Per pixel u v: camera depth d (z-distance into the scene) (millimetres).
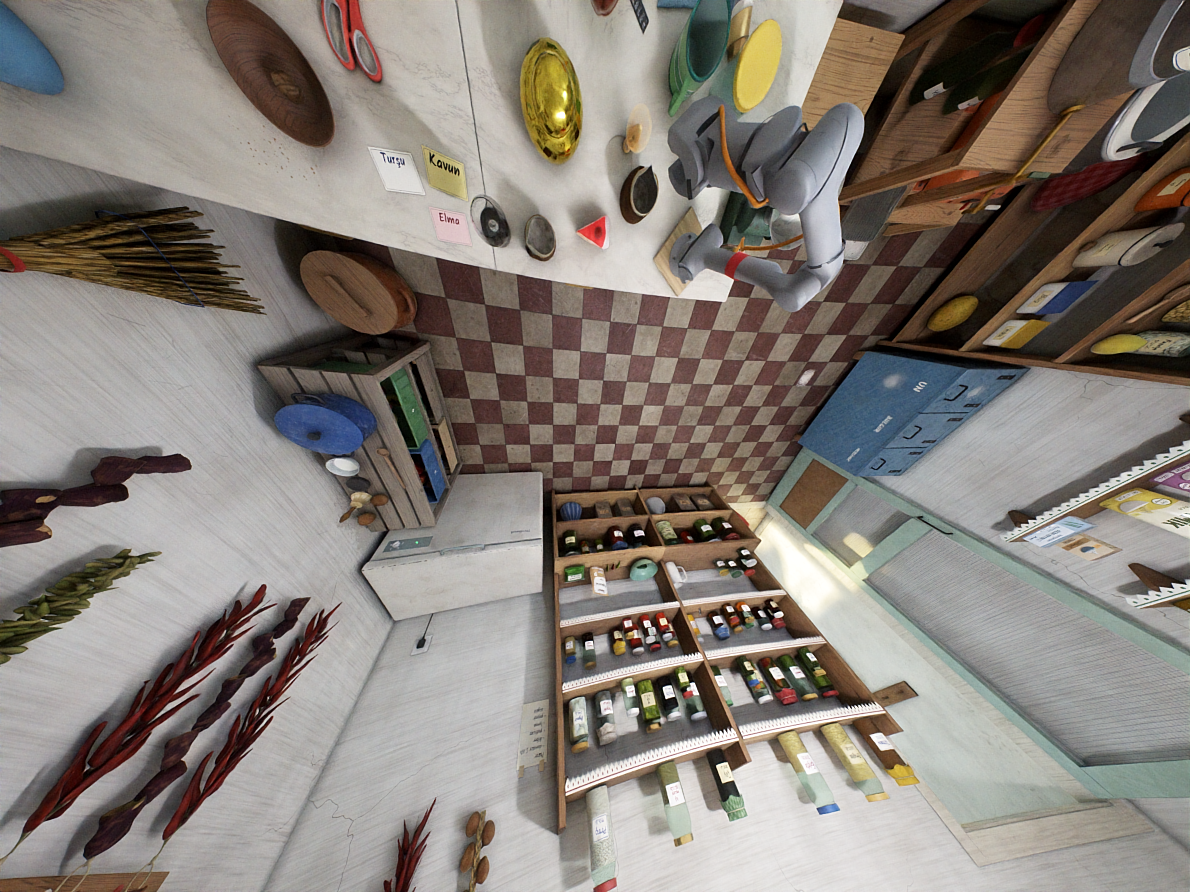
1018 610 1955
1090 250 1631
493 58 640
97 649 753
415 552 1564
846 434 2331
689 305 1786
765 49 626
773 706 1739
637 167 720
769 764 1554
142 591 805
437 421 1705
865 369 2224
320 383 1079
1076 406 1768
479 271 1475
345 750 1443
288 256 1208
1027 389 1890
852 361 2342
